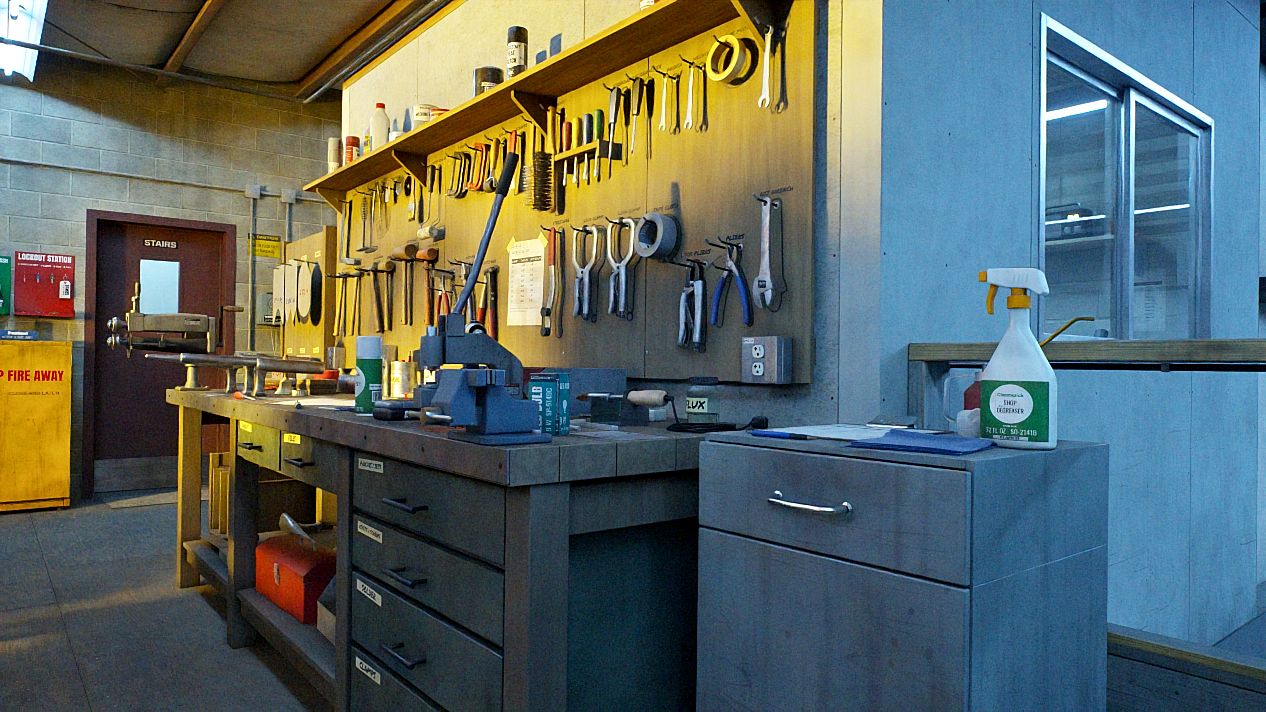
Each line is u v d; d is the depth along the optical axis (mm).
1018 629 1101
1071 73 2351
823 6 1777
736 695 1316
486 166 2883
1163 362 1399
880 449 1155
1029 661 1122
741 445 1327
